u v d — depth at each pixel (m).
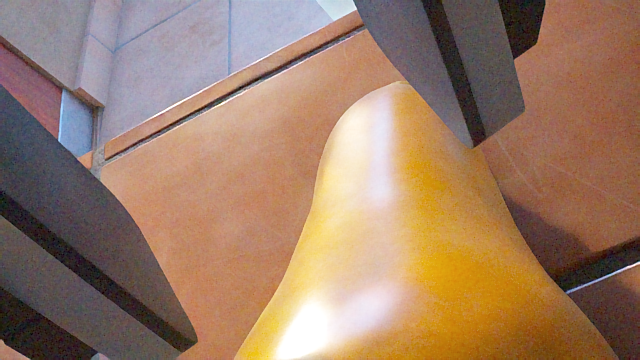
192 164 0.243
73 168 0.094
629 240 0.169
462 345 0.110
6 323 0.083
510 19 0.089
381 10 0.092
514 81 0.089
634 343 0.159
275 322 0.127
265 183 0.226
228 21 1.802
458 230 0.136
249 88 0.247
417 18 0.080
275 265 0.212
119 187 0.255
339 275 0.129
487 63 0.085
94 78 1.882
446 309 0.115
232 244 0.222
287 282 0.141
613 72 0.187
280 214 0.218
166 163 0.249
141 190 0.249
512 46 0.092
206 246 0.226
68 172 0.090
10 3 1.740
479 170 0.163
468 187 0.152
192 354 0.213
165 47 1.880
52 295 0.077
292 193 0.219
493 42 0.083
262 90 0.242
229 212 0.228
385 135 0.165
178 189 0.241
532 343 0.111
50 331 0.087
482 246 0.133
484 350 0.109
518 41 0.092
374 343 0.112
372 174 0.155
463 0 0.077
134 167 0.255
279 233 0.216
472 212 0.143
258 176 0.228
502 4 0.086
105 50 1.964
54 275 0.075
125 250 0.092
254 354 0.123
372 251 0.132
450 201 0.144
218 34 1.795
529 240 0.180
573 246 0.175
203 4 1.894
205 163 0.240
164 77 1.816
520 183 0.188
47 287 0.076
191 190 0.238
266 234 0.218
